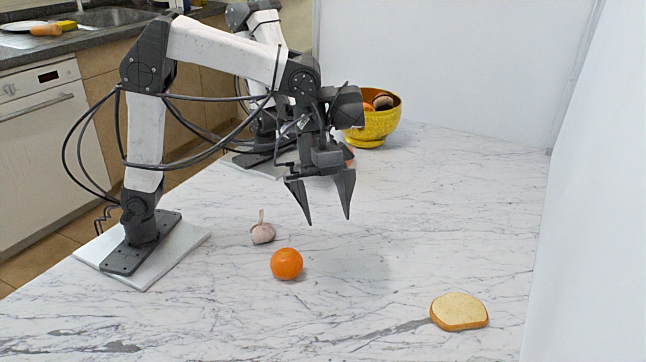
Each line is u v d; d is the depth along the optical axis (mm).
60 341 698
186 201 1041
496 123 1354
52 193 2034
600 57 834
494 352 699
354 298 791
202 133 2907
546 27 1171
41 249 2074
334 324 739
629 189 365
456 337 722
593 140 622
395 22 1359
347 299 788
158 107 707
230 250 894
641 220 311
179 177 2661
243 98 678
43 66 1840
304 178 1144
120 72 657
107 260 827
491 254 903
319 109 726
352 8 1405
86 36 1995
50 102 1849
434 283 828
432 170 1196
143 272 816
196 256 877
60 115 1967
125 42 2184
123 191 787
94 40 1987
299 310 764
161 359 674
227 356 681
